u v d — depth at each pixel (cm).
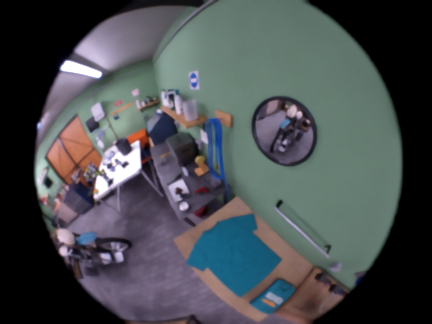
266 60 24.4
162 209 169.8
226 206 95.5
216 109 65.2
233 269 54.3
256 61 27.5
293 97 26.3
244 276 48.8
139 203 173.0
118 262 70.6
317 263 34.3
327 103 17.1
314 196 34.4
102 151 163.3
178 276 88.5
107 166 110.3
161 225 148.1
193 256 62.3
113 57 38.9
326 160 25.4
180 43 47.8
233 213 90.3
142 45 53.9
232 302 30.4
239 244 69.7
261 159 55.4
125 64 86.6
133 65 109.4
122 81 117.1
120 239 78.8
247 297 33.0
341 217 21.2
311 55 11.2
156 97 201.1
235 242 71.2
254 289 38.3
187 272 95.8
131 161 133.4
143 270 81.2
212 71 47.8
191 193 101.2
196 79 62.8
